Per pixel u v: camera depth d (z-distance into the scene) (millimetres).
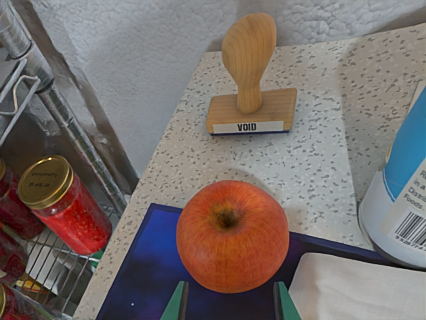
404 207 146
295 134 225
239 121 230
